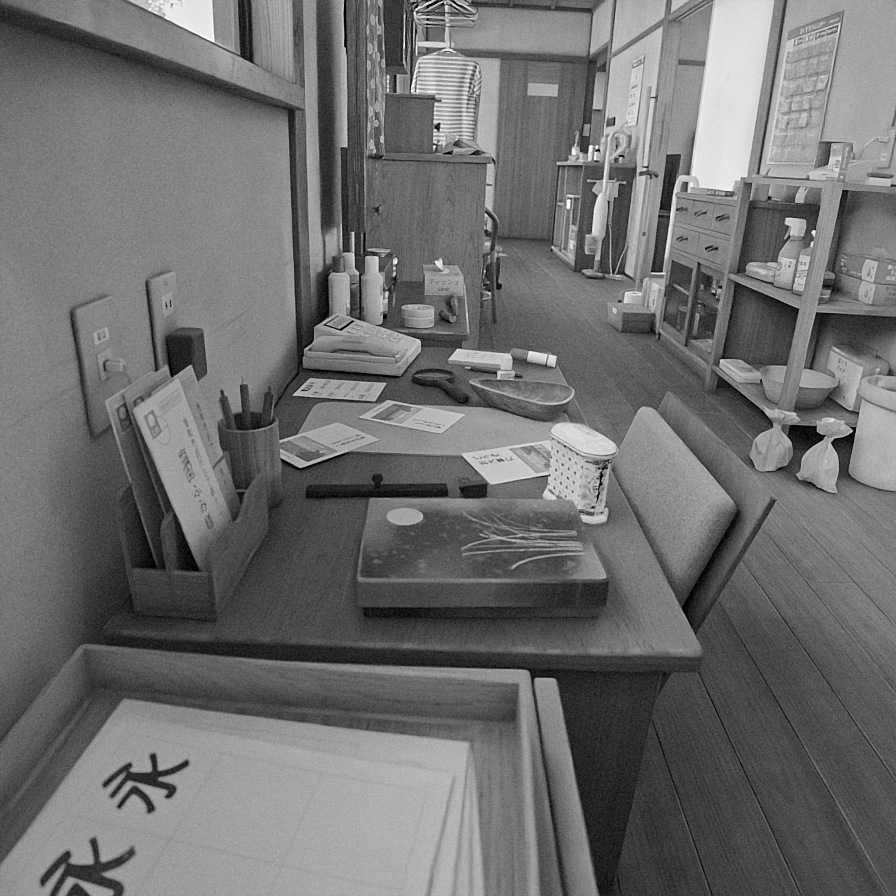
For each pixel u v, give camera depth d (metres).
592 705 0.711
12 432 0.547
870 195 2.387
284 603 0.701
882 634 1.321
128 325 0.751
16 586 0.558
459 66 4.978
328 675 0.523
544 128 7.885
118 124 0.700
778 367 2.418
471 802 0.463
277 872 0.401
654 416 1.120
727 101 3.721
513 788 0.475
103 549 0.711
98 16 0.573
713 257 2.841
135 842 0.413
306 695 0.532
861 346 2.263
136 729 0.500
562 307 4.351
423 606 0.675
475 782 0.479
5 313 0.531
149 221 0.791
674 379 2.938
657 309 3.708
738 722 1.098
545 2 7.265
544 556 0.712
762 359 2.799
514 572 0.683
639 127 5.498
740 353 2.790
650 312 3.733
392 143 2.478
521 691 0.505
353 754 0.493
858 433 1.999
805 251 2.135
